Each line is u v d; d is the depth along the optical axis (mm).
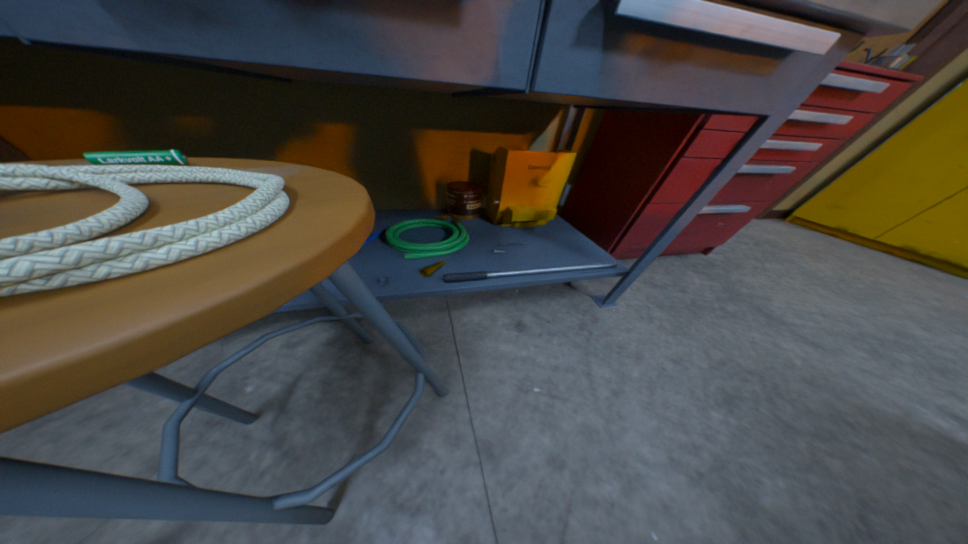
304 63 239
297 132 811
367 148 894
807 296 1027
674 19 251
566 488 449
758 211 1034
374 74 257
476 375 624
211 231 108
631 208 900
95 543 359
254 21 213
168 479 284
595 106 779
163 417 499
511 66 277
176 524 380
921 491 482
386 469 454
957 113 1208
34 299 78
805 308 956
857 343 814
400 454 474
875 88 645
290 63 237
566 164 846
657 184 824
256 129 782
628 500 441
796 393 643
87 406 506
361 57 245
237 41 220
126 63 621
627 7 236
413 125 868
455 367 639
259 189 136
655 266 1150
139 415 499
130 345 74
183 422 494
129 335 73
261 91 715
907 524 439
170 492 176
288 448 470
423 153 950
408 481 442
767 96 374
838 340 820
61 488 128
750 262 1251
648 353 720
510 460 478
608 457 494
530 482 452
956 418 615
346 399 553
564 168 857
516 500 430
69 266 77
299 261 112
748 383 659
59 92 635
